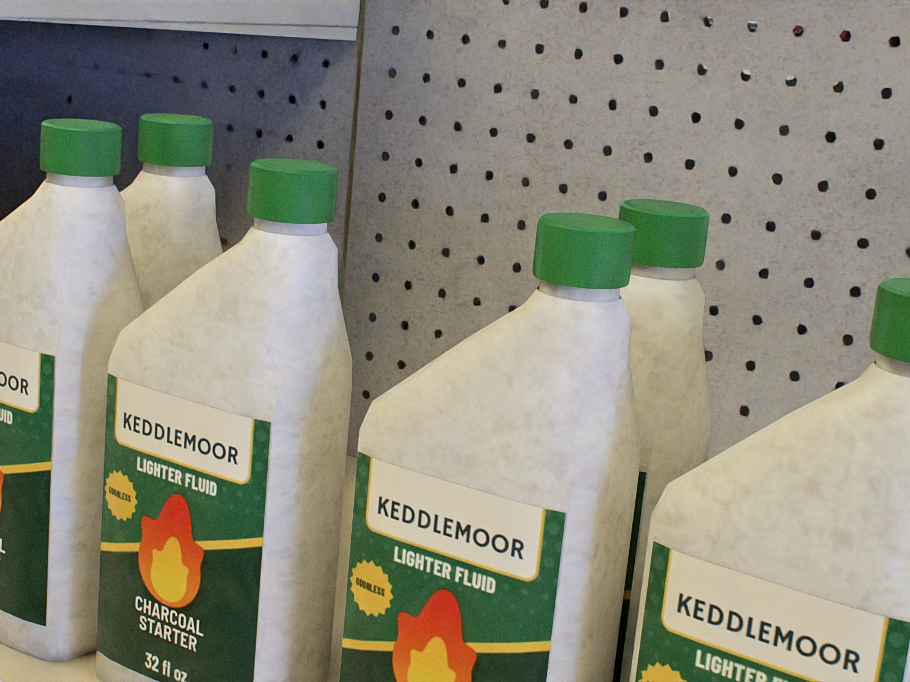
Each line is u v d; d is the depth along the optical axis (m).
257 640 0.614
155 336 0.618
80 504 0.675
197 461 0.612
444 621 0.554
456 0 0.916
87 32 1.090
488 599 0.542
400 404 0.555
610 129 0.871
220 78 1.027
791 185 0.816
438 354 0.961
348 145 0.976
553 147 0.893
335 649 0.730
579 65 0.876
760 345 0.839
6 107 1.149
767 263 0.830
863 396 0.467
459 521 0.544
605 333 0.523
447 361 0.548
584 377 0.522
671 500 0.501
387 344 0.982
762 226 0.829
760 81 0.817
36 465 0.668
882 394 0.462
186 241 0.708
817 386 0.824
